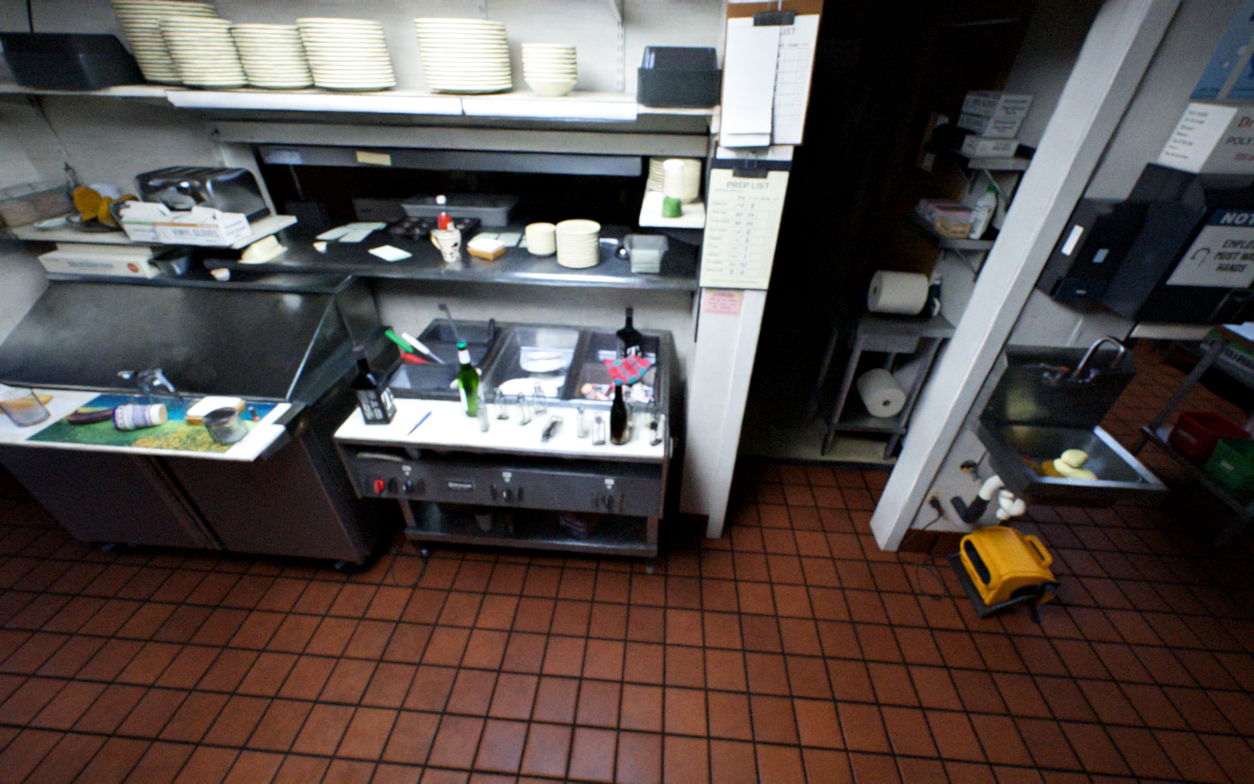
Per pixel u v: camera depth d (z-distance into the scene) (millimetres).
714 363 1784
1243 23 1148
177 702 1705
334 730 1644
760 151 1378
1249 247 1211
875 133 3321
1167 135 1286
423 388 1937
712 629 1954
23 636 1883
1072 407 1699
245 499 1790
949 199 2304
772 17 1190
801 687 1781
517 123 1767
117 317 1776
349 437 1568
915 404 2628
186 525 1919
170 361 1681
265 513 1829
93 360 1689
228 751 1590
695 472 2101
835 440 2920
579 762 1582
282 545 1937
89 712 1675
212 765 1559
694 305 1989
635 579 2132
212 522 1885
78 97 1838
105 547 2100
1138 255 1331
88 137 1919
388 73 1519
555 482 1660
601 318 2204
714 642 1911
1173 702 1762
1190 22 1155
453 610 2000
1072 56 1721
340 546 1912
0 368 1680
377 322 2070
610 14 1579
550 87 1435
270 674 1786
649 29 1593
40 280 2043
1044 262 1482
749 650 1889
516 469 1653
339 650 1861
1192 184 1204
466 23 1344
